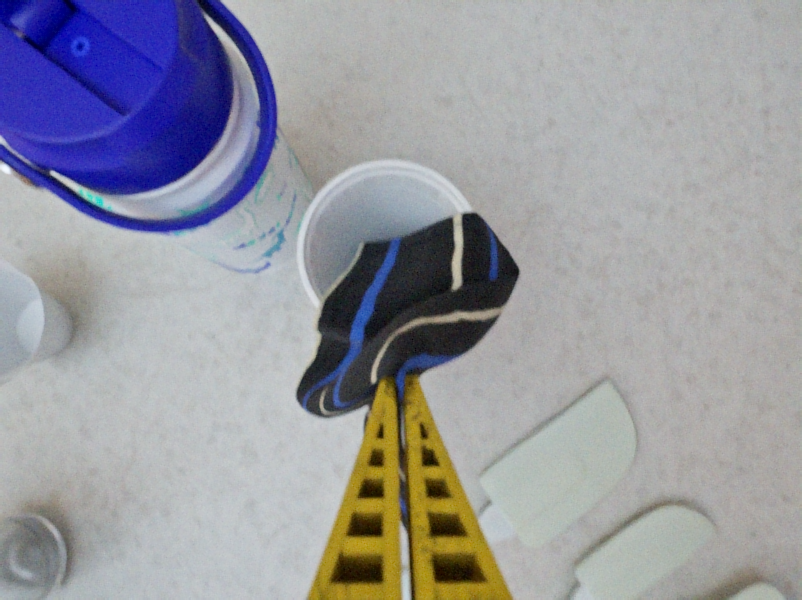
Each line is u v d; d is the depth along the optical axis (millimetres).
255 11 320
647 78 310
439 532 101
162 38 134
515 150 307
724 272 297
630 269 299
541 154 307
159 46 134
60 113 133
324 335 218
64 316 289
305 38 317
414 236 218
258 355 298
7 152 141
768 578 279
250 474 291
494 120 310
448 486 105
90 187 157
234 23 157
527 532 276
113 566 287
